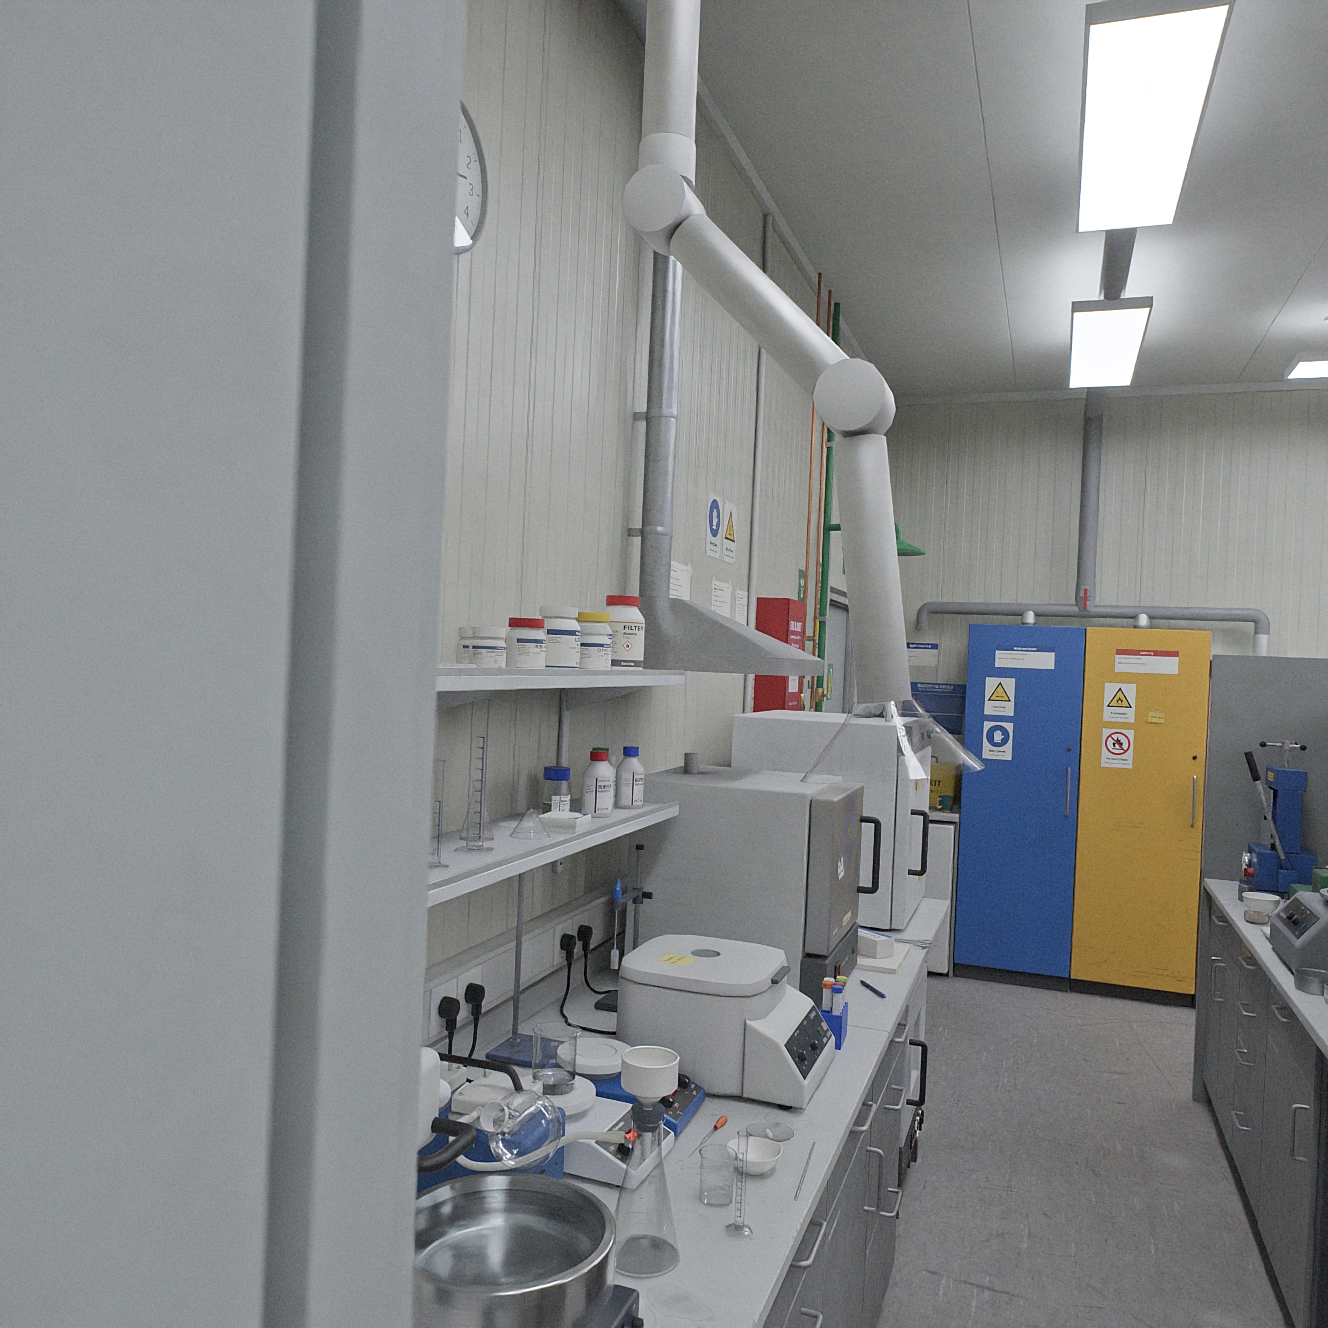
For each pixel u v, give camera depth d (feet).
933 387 20.868
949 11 8.944
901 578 21.741
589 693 8.002
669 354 8.985
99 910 0.386
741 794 8.136
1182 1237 10.751
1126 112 8.971
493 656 5.773
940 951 19.286
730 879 8.160
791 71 9.953
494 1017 7.159
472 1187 4.205
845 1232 6.850
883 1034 7.617
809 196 12.594
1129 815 18.464
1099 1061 15.574
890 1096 8.695
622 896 7.766
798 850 7.984
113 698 0.388
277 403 0.451
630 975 6.547
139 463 0.393
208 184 0.415
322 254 0.669
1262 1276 10.106
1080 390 20.529
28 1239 0.367
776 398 13.663
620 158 8.668
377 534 0.698
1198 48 8.020
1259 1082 10.591
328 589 0.666
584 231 8.091
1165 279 14.718
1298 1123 8.960
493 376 6.903
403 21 0.700
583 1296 3.613
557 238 7.673
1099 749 18.633
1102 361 16.073
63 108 0.361
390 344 0.702
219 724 0.431
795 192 12.504
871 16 9.059
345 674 0.673
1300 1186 8.797
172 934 0.415
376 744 0.707
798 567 15.228
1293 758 13.893
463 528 6.637
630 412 9.101
